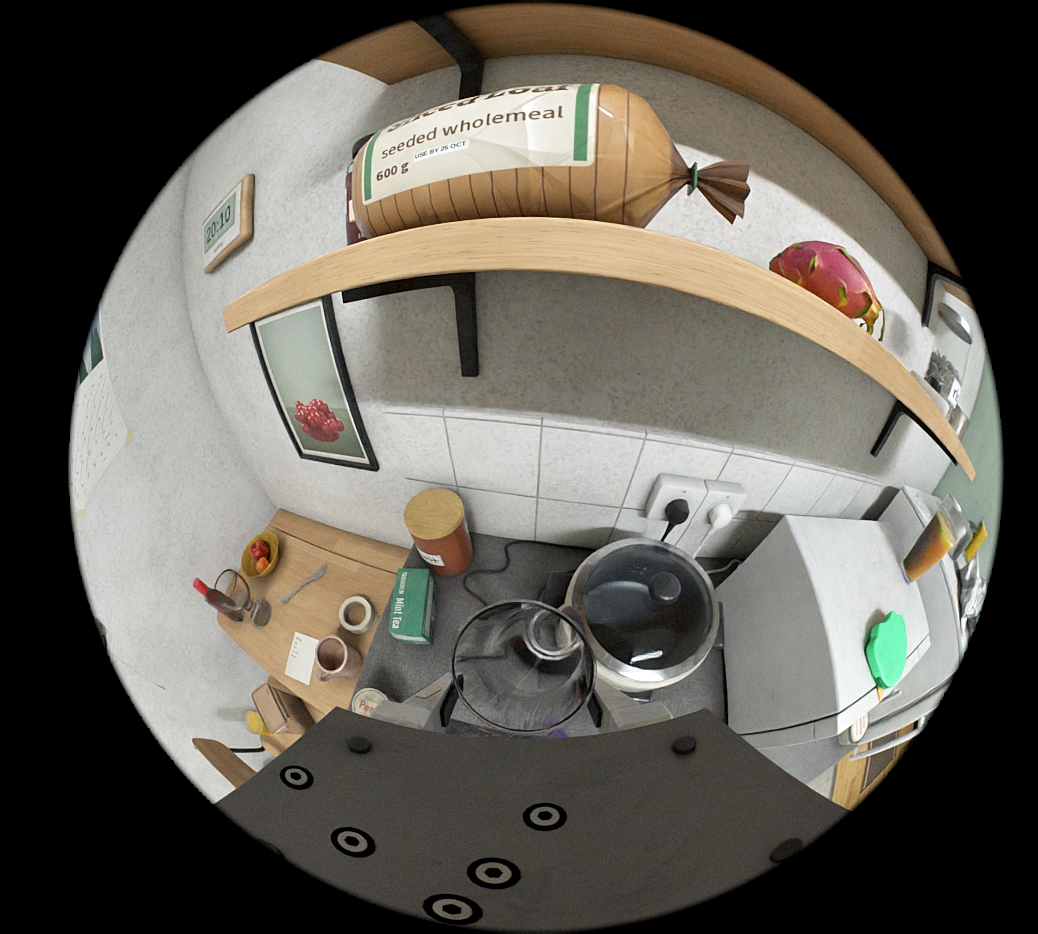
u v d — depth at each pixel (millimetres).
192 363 351
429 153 77
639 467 426
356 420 436
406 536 697
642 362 328
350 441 485
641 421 384
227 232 156
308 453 534
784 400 311
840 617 182
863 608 177
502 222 77
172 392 298
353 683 435
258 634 440
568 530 554
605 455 421
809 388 286
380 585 641
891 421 238
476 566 544
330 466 561
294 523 748
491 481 493
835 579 225
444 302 309
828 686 132
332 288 95
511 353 348
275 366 383
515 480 483
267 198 159
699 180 87
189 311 269
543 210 102
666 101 91
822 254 103
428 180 90
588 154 70
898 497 280
